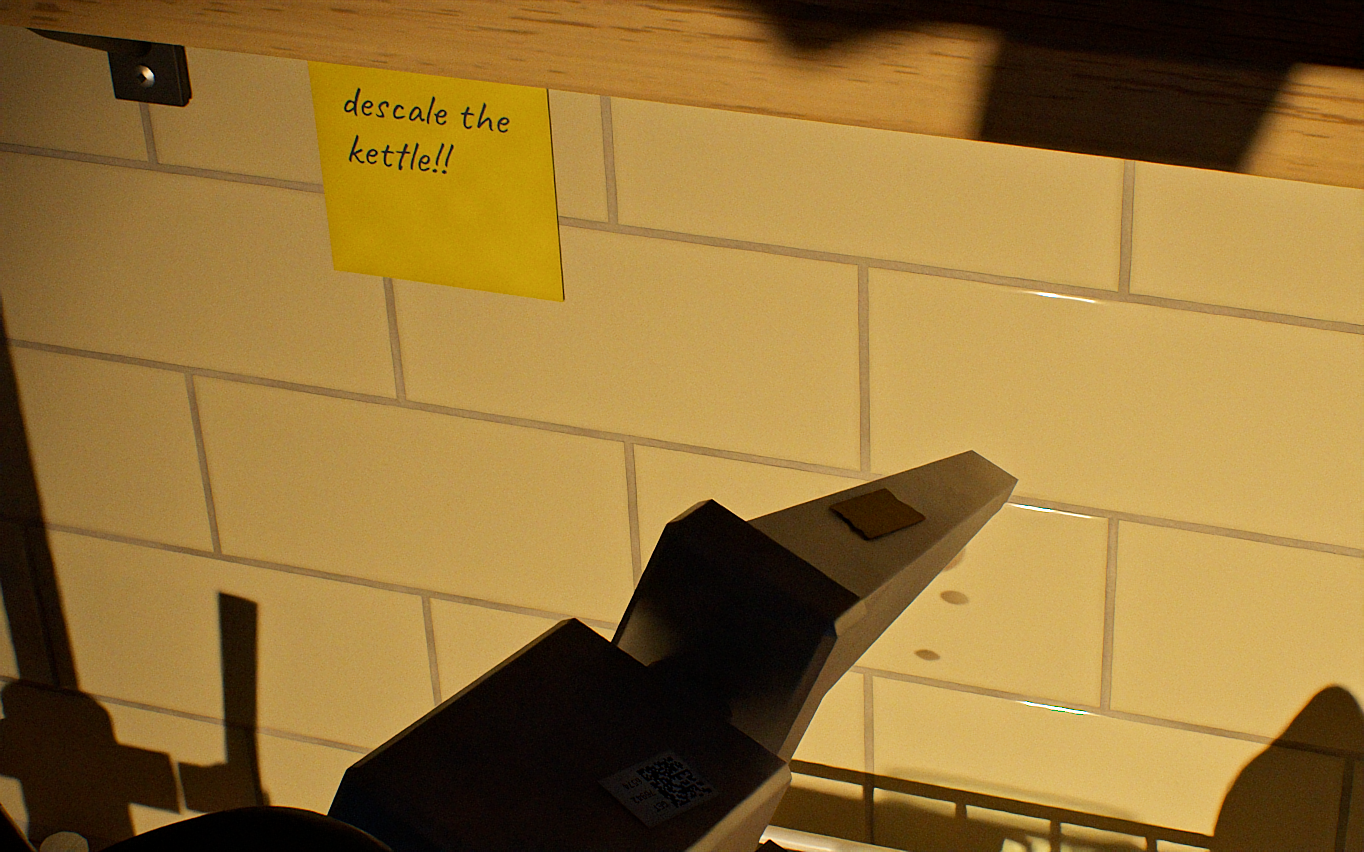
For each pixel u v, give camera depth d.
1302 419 0.827
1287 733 0.890
